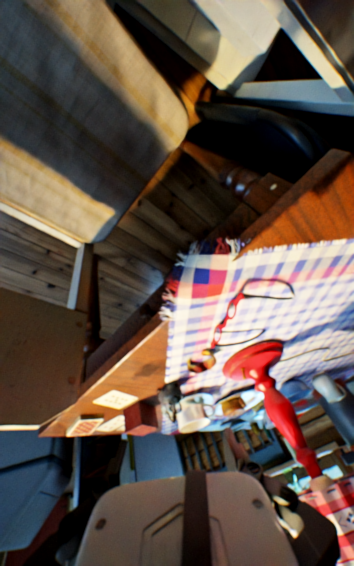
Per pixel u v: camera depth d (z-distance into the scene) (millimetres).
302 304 432
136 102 399
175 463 1394
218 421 851
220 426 881
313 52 279
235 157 870
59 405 301
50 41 331
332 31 246
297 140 387
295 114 899
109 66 364
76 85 366
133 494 124
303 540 114
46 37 327
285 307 423
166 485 128
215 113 605
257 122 443
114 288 1251
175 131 450
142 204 978
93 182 462
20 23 311
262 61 595
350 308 500
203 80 753
